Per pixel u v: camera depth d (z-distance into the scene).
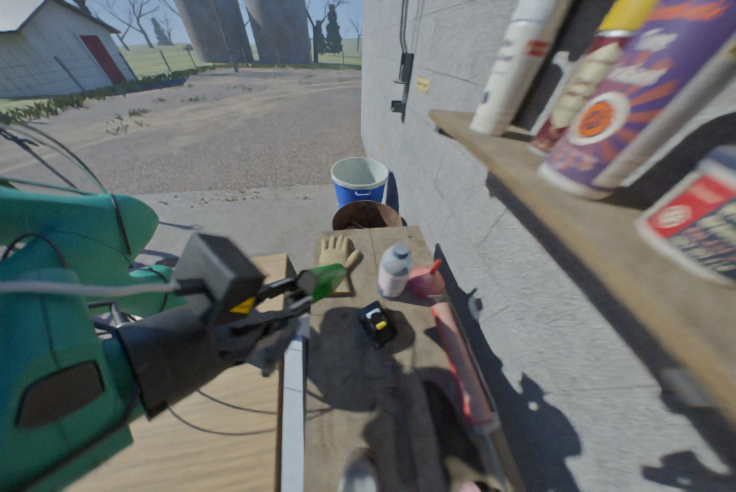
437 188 0.855
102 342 0.104
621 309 0.260
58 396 0.064
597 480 0.278
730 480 0.153
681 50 0.108
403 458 0.347
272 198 2.231
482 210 0.572
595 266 0.147
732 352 0.088
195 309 0.123
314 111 4.998
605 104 0.153
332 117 4.672
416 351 0.491
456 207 0.713
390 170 1.678
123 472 0.295
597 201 0.197
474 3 0.498
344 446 0.355
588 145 0.171
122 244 0.273
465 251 0.675
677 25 0.105
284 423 0.764
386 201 1.919
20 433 0.057
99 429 0.077
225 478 0.310
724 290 0.119
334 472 0.328
